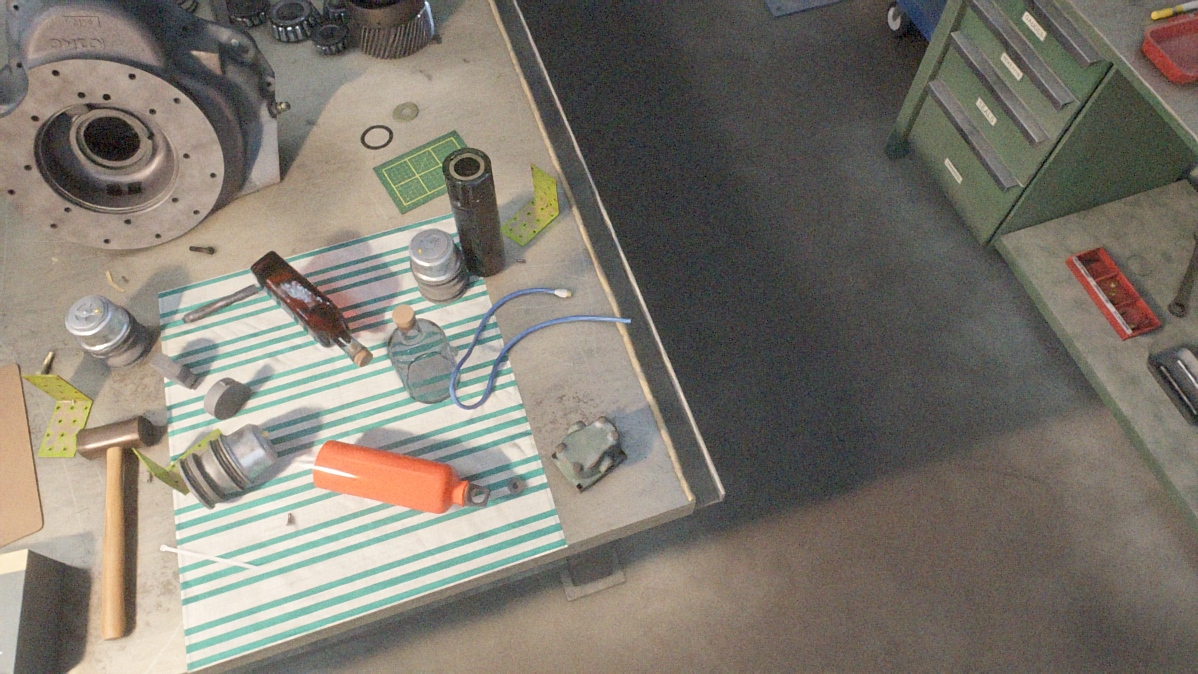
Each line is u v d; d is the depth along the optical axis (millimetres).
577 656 1862
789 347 2249
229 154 1422
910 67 2778
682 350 2249
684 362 2231
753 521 2011
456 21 1721
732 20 2905
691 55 2820
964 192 2267
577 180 1558
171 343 1343
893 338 2258
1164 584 1918
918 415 2143
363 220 1464
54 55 1204
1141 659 1837
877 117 2666
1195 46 1596
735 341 2261
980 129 2123
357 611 1128
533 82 1689
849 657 1851
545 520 1188
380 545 1173
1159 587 1915
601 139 2635
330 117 1590
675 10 2936
